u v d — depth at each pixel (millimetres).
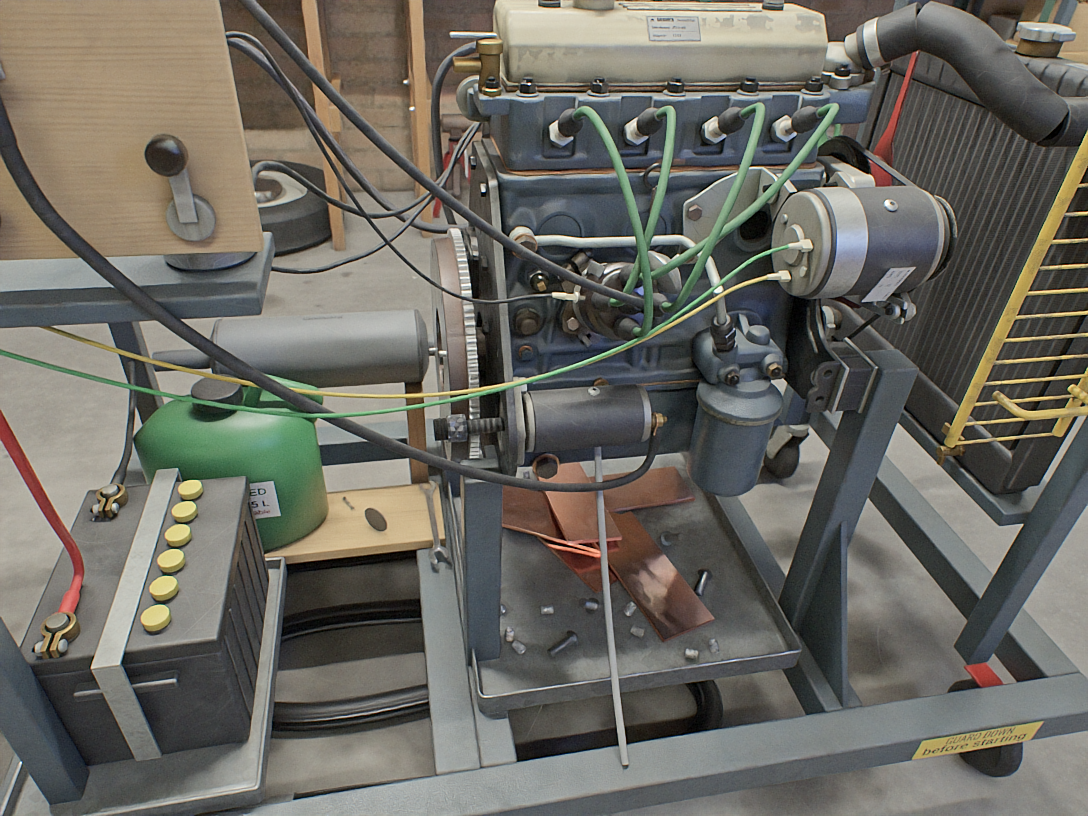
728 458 790
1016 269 805
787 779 866
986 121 829
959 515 1485
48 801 755
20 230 426
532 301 749
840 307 1113
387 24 2496
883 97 997
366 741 1053
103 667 681
